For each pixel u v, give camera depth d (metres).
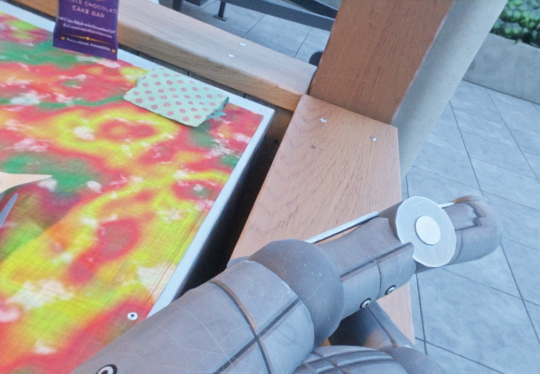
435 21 0.643
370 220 0.131
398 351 0.108
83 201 0.407
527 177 3.493
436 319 1.941
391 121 0.724
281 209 0.451
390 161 0.615
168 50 0.731
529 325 2.098
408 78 0.686
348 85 0.708
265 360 0.087
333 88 0.715
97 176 0.439
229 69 0.725
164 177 0.469
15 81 0.531
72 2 0.593
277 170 0.510
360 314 0.124
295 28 5.049
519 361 1.895
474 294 2.157
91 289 0.336
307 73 0.804
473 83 5.311
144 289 0.349
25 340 0.294
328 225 0.453
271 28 4.764
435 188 2.924
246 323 0.090
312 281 0.104
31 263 0.340
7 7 0.684
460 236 0.134
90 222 0.389
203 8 4.578
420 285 2.089
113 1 0.600
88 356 0.296
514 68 5.140
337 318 0.107
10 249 0.345
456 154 3.478
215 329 0.087
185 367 0.081
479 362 1.824
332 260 0.112
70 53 0.629
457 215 0.139
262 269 0.103
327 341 0.156
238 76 0.728
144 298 0.342
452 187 3.006
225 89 0.764
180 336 0.086
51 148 0.453
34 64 0.575
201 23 0.843
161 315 0.093
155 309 0.339
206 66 0.730
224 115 0.622
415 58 0.671
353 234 0.124
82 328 0.310
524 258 2.546
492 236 0.139
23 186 0.401
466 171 3.275
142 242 0.387
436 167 3.188
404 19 0.649
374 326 0.117
